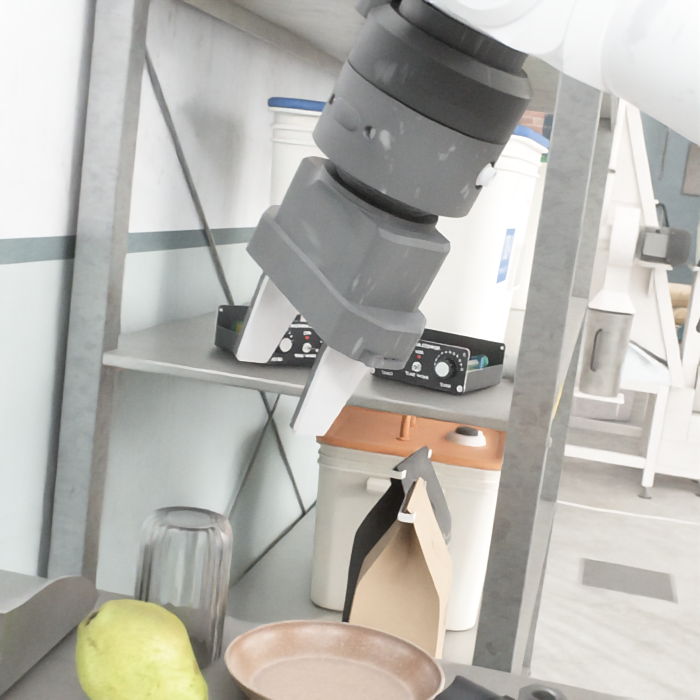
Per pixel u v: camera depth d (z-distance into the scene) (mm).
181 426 1449
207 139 1381
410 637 1168
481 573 1666
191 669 709
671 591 3558
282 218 602
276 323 646
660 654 3029
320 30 1493
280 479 1982
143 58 1051
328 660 832
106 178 1041
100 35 1024
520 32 462
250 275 1632
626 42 450
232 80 1434
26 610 711
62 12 990
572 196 960
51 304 1054
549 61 476
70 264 1079
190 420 1479
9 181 949
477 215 1188
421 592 1169
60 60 1000
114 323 1081
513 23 465
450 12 517
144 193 1223
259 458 1830
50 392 1080
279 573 1821
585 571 3643
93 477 1089
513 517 1007
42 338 1048
